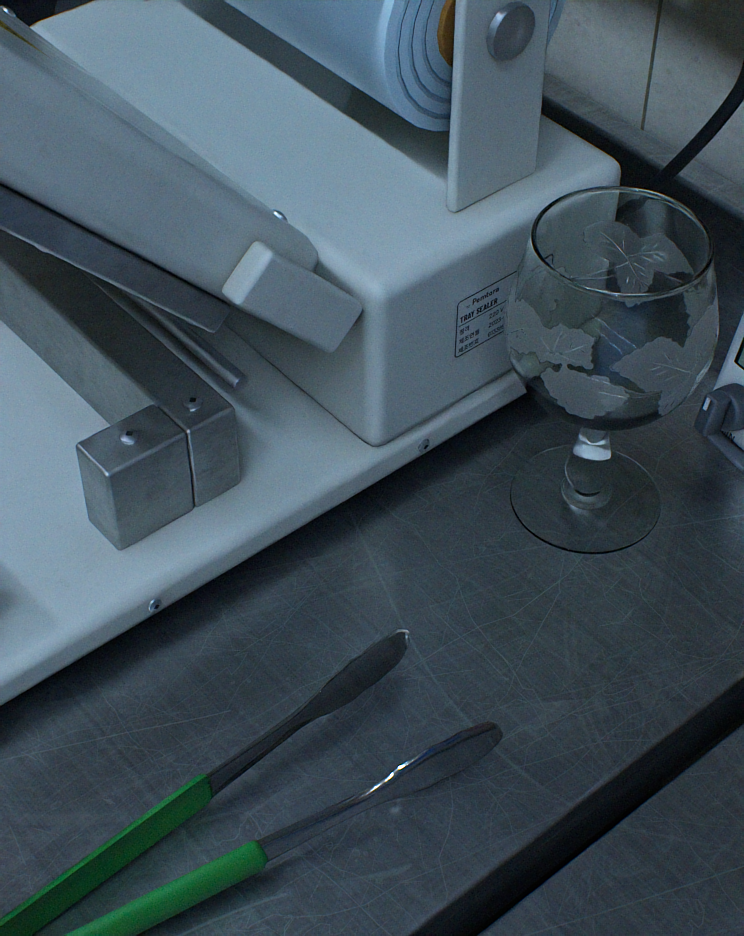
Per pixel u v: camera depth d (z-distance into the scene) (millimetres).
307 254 630
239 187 645
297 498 696
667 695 657
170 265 584
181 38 787
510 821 614
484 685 660
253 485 700
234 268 604
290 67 768
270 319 615
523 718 649
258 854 583
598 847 606
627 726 646
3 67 487
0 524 683
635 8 815
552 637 679
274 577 702
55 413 733
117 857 593
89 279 729
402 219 681
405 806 619
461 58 630
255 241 600
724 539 719
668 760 661
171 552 672
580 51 862
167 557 670
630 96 848
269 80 759
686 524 726
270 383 748
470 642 677
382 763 633
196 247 584
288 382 748
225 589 697
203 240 585
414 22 623
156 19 800
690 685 661
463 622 684
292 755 636
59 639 640
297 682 661
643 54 826
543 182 701
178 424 661
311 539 718
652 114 841
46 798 621
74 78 587
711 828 612
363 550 714
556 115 868
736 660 670
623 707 653
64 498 694
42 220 539
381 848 606
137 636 678
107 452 648
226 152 716
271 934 580
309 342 640
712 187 810
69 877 575
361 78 649
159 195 558
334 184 699
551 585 699
